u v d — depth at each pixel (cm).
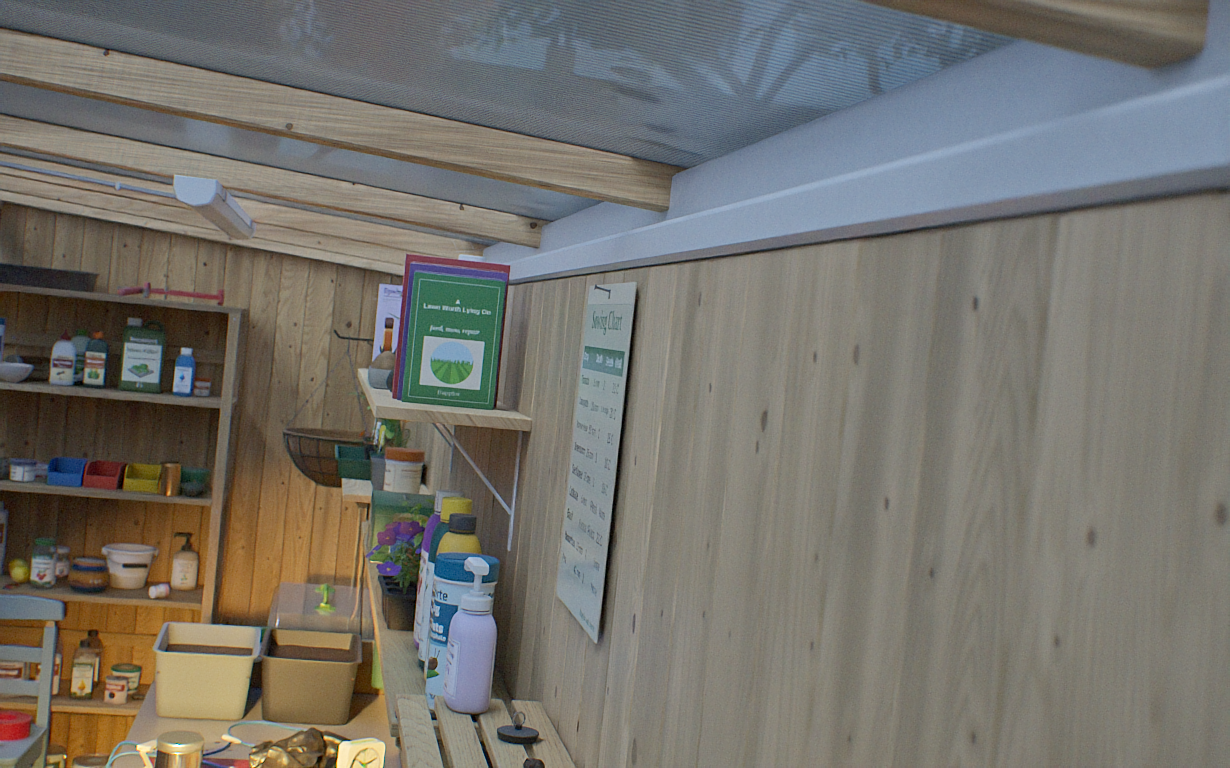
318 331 544.2
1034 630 64.5
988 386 71.2
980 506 70.8
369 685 379.3
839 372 92.1
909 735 76.3
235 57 139.8
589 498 165.9
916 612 77.0
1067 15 60.2
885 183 85.6
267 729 338.7
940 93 88.7
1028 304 68.0
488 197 234.8
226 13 118.4
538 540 205.5
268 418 542.1
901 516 80.4
